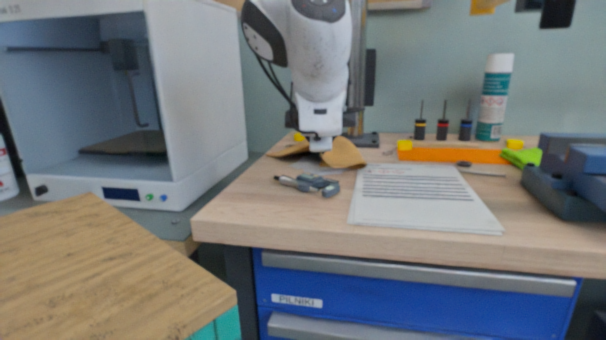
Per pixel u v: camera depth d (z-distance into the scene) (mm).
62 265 340
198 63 775
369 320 563
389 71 1028
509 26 922
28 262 347
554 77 939
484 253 440
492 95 891
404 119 1066
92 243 381
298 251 519
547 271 430
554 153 544
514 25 918
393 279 523
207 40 811
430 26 963
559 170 527
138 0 596
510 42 934
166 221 695
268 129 1176
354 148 752
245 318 624
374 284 533
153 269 330
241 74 1130
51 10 638
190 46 738
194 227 528
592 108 944
